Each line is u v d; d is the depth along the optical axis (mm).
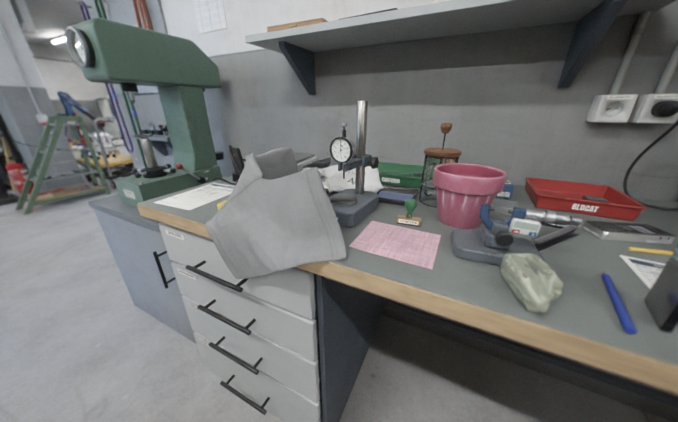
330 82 1044
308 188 437
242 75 1238
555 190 762
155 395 993
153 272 1069
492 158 873
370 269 406
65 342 1219
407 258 432
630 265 411
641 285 368
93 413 935
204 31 1246
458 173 598
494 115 827
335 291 591
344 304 671
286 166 614
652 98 623
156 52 959
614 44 656
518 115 798
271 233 481
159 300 1155
